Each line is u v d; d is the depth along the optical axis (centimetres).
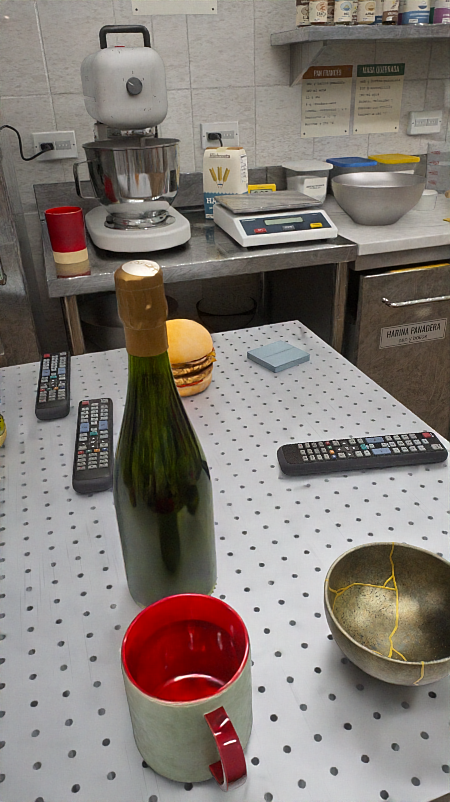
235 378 96.3
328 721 44.9
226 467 74.5
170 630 45.1
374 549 52.2
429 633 49.4
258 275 198.0
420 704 45.8
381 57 182.0
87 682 48.5
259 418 84.8
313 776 41.4
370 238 140.9
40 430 84.4
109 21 156.6
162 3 158.1
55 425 84.9
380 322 150.0
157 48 162.8
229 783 35.7
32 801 40.6
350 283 205.9
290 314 187.3
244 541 62.5
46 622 54.0
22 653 51.1
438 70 189.2
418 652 48.3
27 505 69.1
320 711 45.6
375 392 90.5
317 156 190.4
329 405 87.5
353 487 70.2
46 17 152.1
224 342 109.4
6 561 61.1
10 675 49.3
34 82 158.0
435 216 159.5
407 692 46.8
